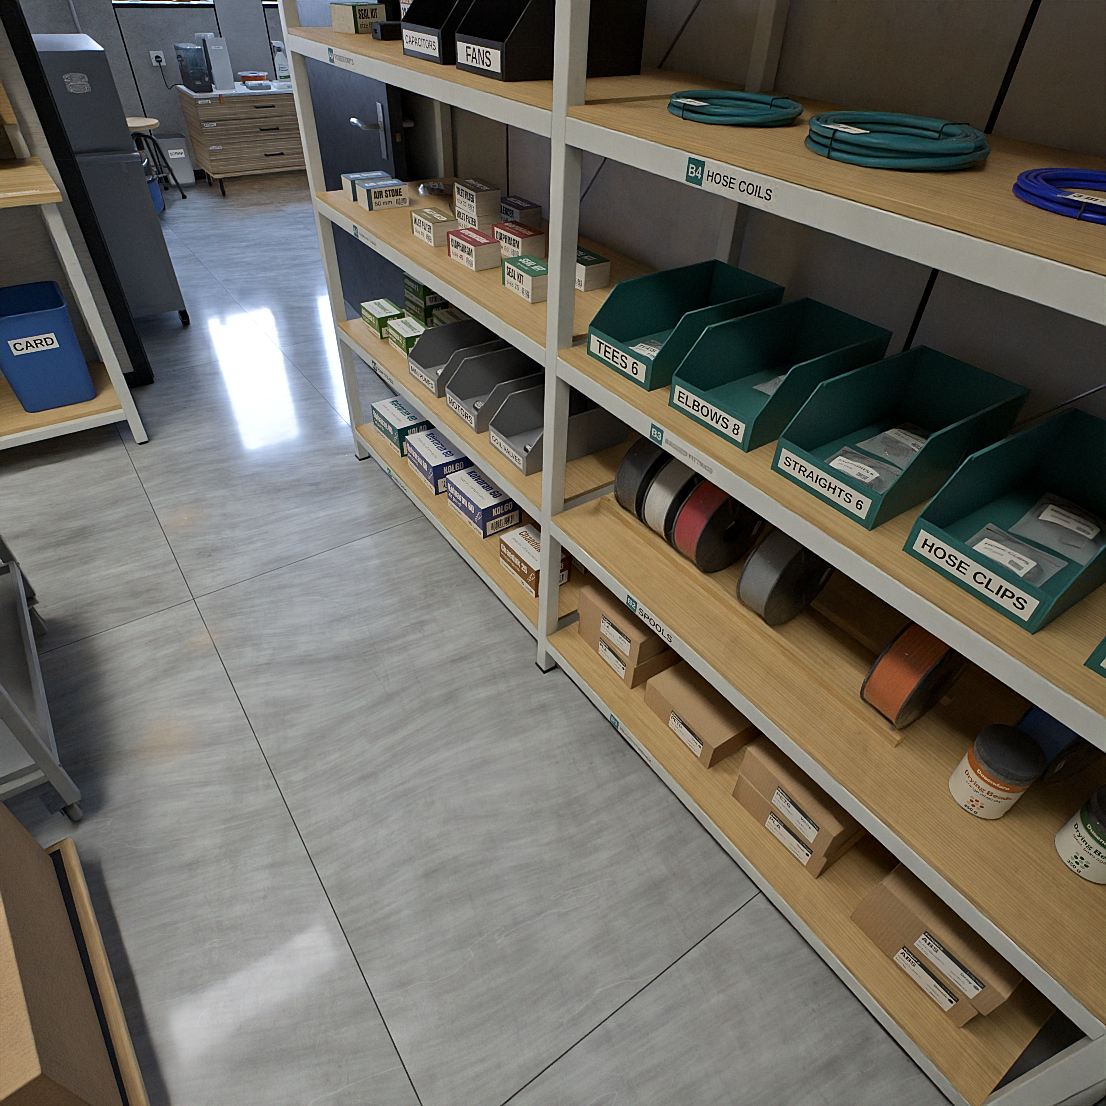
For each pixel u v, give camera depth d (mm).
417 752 1678
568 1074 1210
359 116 2319
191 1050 1216
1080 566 873
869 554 884
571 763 1671
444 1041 1240
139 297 3250
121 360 2878
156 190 4482
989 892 949
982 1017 1175
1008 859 986
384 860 1479
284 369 3126
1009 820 1031
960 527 924
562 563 1876
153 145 5179
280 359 3198
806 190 778
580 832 1542
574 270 1216
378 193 1892
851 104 1162
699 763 1523
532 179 1928
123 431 2694
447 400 1867
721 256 1429
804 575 1290
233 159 4986
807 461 958
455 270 1588
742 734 1511
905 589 856
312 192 2031
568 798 1602
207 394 2932
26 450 2573
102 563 2133
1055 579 852
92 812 1535
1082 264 598
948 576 846
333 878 1447
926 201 704
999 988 1066
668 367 1179
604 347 1234
